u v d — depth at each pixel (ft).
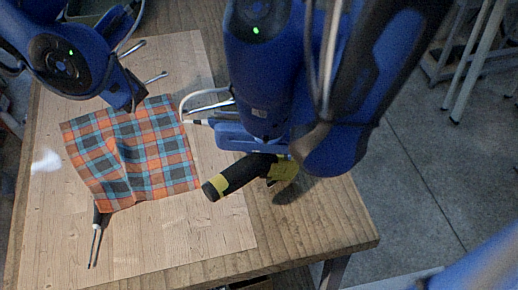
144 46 3.031
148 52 2.988
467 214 5.669
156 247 2.034
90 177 2.284
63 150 2.412
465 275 0.592
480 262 0.581
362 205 2.200
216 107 2.644
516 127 6.692
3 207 5.674
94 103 2.657
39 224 2.108
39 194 2.221
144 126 2.530
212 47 3.037
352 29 0.717
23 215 2.144
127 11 1.734
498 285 0.231
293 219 2.144
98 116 2.580
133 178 2.260
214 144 2.451
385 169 6.138
